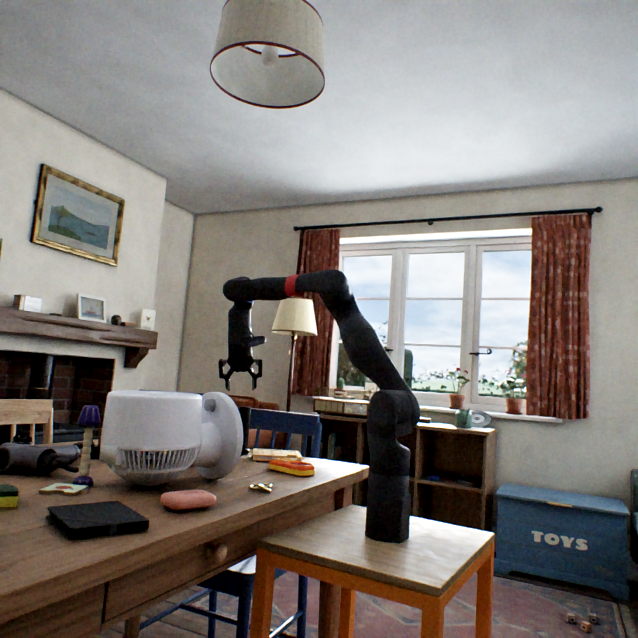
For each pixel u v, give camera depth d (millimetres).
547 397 3316
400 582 948
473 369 3788
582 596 2706
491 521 3352
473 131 2892
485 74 2365
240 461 1580
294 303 3738
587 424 3262
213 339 4537
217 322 4544
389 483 1171
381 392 1210
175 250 4587
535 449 3366
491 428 3390
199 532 895
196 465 1236
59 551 725
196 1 2033
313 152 3309
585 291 3304
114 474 1261
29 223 2967
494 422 3491
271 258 4400
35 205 2998
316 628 2146
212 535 928
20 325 2765
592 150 3011
